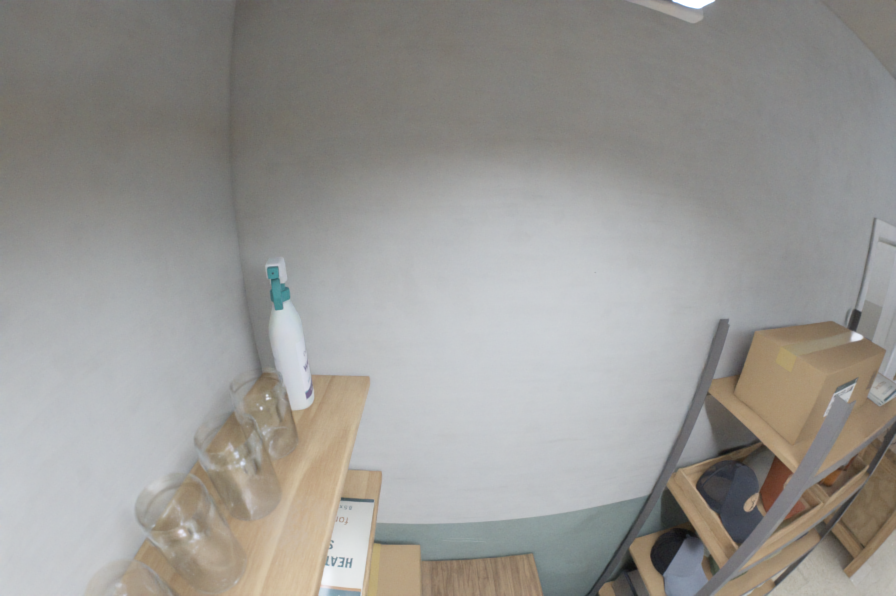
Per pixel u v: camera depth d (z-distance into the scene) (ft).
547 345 2.183
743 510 1.852
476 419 2.360
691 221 1.933
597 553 3.198
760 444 2.566
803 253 2.035
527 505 2.738
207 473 1.256
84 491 0.632
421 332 2.117
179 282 1.330
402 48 1.570
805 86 1.537
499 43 1.574
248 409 1.758
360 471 2.466
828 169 1.771
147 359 1.091
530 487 2.649
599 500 2.797
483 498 2.668
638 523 2.882
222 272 1.714
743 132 1.717
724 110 1.672
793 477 1.233
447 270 1.994
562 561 3.190
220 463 1.333
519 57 1.602
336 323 2.078
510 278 2.023
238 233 1.863
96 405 0.782
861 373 1.308
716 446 2.706
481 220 1.905
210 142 1.484
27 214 0.506
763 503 1.949
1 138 0.354
